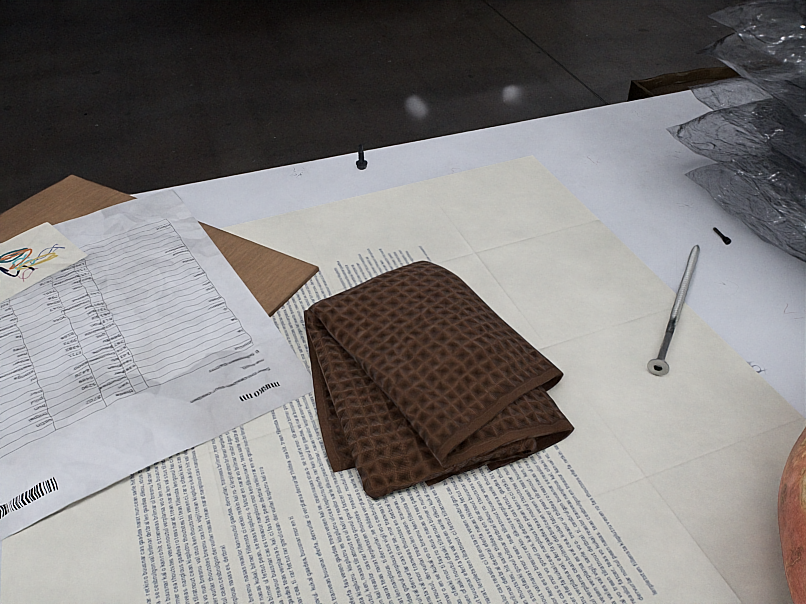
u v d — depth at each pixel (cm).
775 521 38.2
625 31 313.7
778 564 36.4
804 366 46.4
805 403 44.1
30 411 44.4
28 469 41.4
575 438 42.5
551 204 60.5
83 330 49.4
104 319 50.3
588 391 45.2
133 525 38.9
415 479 39.5
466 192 62.2
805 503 32.1
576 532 38.0
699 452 41.6
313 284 53.5
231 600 35.7
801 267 53.7
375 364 42.9
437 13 334.6
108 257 55.8
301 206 61.2
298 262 54.9
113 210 60.5
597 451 41.8
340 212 60.4
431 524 38.6
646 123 70.5
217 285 53.0
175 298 52.0
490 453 39.9
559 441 42.3
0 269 55.0
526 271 54.1
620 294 51.9
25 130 259.7
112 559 37.5
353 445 40.8
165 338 49.0
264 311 50.8
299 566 37.0
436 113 261.9
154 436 42.7
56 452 42.1
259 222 59.6
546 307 51.1
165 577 36.7
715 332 48.8
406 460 39.9
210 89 281.0
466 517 38.8
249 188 63.5
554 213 59.6
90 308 51.1
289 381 46.3
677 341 48.3
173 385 45.7
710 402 44.3
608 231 57.5
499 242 56.8
